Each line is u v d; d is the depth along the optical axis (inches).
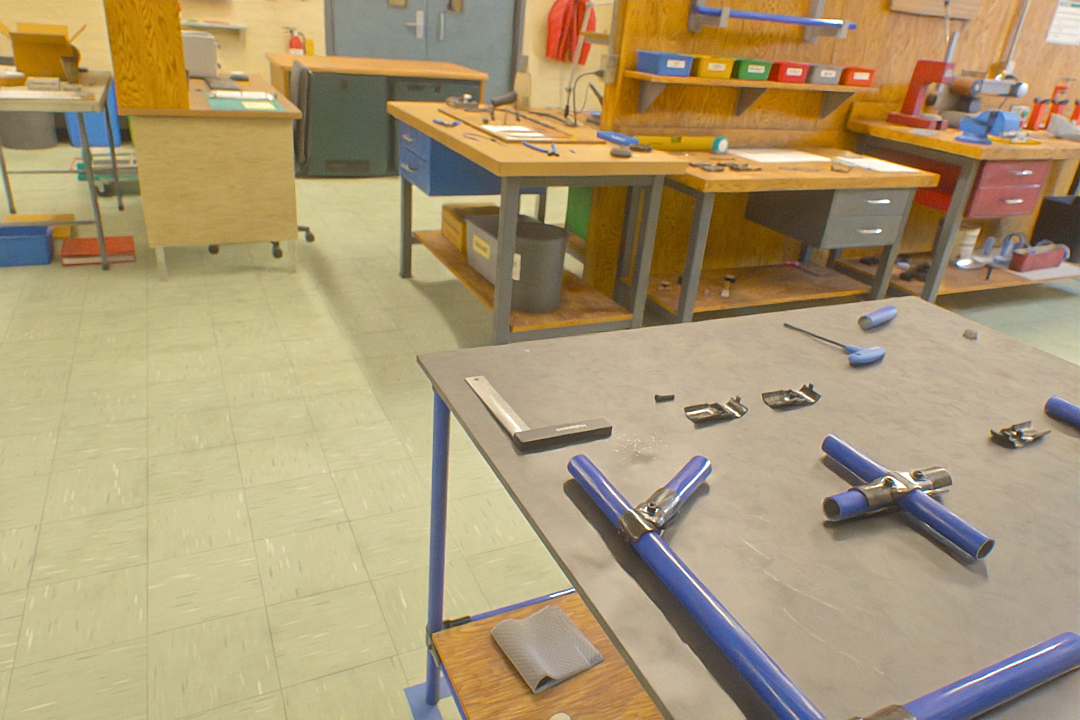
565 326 104.21
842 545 31.00
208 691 54.76
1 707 52.17
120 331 108.35
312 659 58.16
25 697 53.04
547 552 72.03
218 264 137.47
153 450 81.93
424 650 59.90
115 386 93.87
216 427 87.22
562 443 36.48
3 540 67.23
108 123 155.25
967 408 43.89
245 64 236.08
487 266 115.65
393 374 103.29
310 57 215.82
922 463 37.66
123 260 134.83
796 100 129.74
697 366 46.06
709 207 103.12
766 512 32.68
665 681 23.83
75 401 89.82
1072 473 38.02
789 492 34.26
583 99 292.08
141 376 96.76
